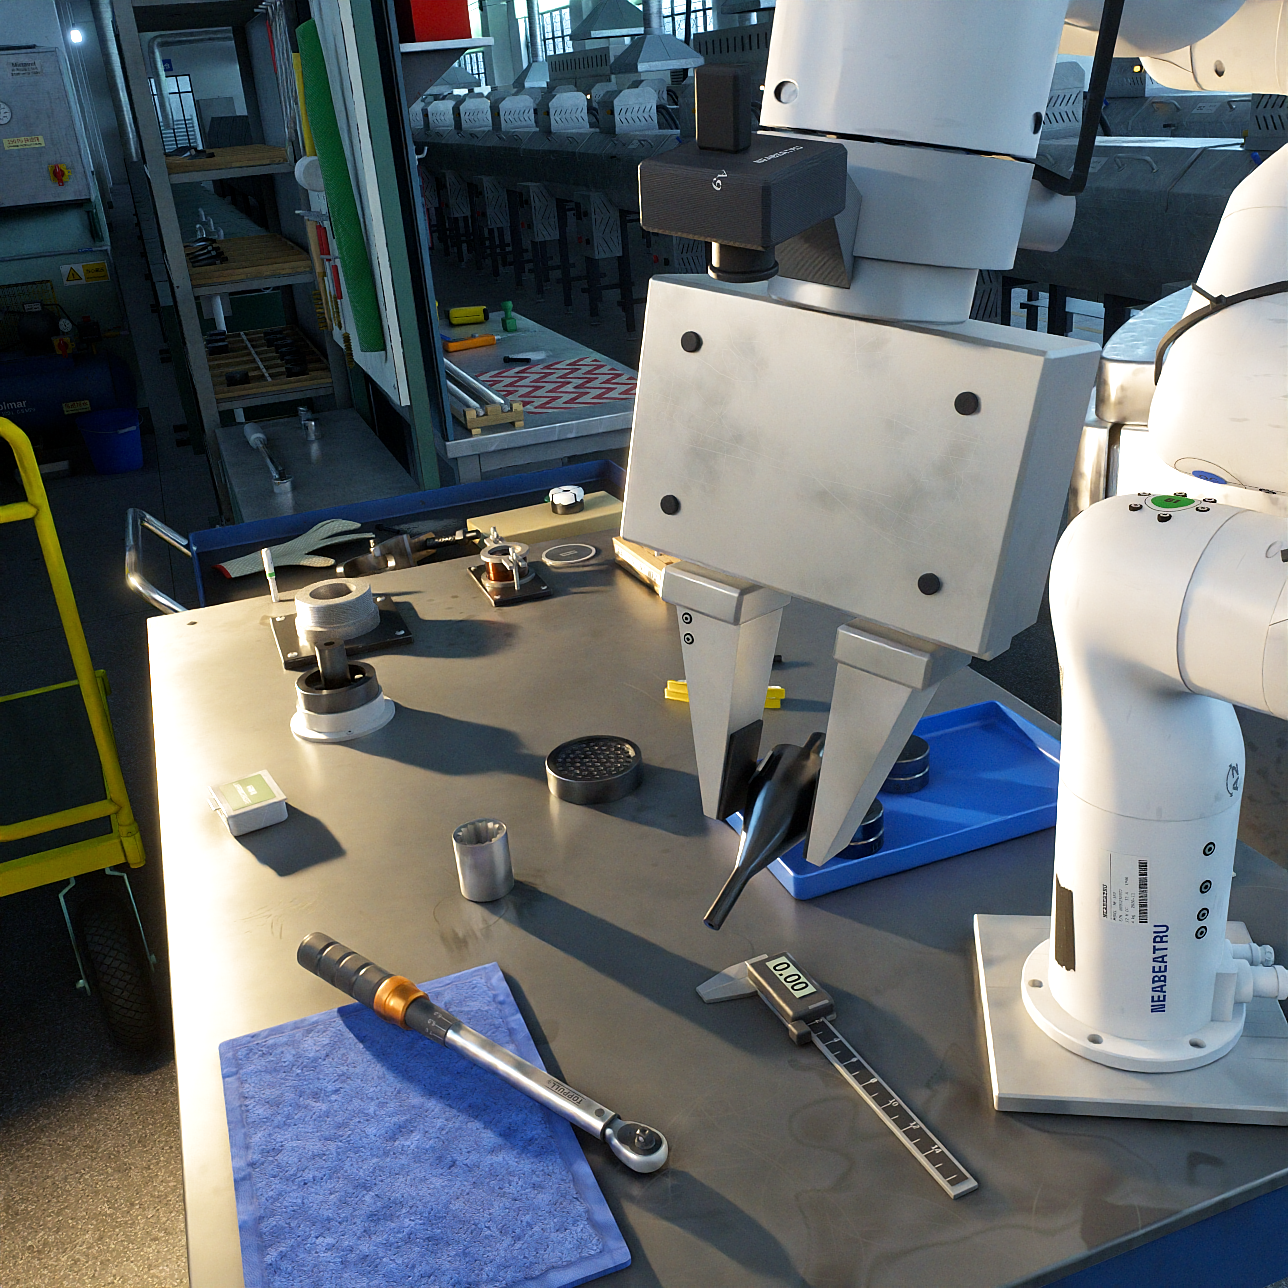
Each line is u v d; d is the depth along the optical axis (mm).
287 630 1462
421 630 1457
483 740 1199
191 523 4876
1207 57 660
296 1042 826
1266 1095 710
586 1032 820
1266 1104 704
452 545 1980
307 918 959
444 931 931
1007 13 314
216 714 1297
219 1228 700
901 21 313
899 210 328
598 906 944
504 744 1188
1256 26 636
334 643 1238
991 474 341
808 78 329
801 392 368
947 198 328
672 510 402
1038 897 912
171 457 5843
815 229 324
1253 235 656
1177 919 708
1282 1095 709
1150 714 674
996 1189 682
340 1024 839
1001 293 4127
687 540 403
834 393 362
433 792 1117
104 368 5734
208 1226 702
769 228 286
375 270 2092
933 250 332
